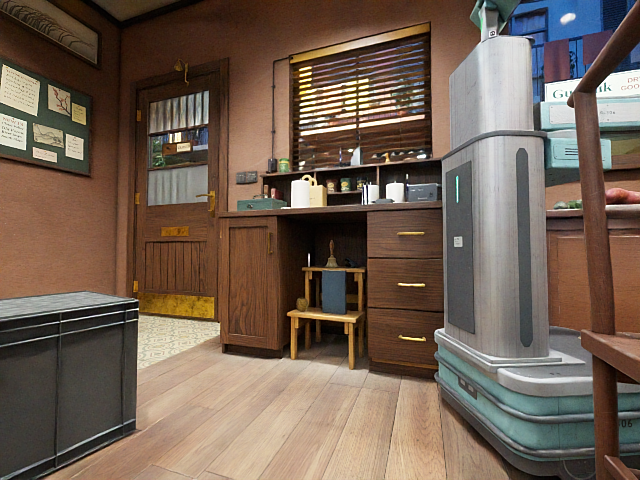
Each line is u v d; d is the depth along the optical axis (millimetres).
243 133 2347
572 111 951
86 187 2540
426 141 1964
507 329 807
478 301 857
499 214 821
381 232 1379
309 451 863
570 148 858
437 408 1093
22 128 2128
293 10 2232
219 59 2428
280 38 2262
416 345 1312
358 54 2105
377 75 2054
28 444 746
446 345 1044
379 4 2014
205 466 804
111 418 903
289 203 2178
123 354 929
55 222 2323
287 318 1660
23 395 739
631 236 1222
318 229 2084
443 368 1090
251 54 2345
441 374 1105
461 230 938
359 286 1616
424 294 1308
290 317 1698
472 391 912
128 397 944
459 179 950
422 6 1919
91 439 849
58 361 790
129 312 950
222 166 2386
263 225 1590
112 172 2755
